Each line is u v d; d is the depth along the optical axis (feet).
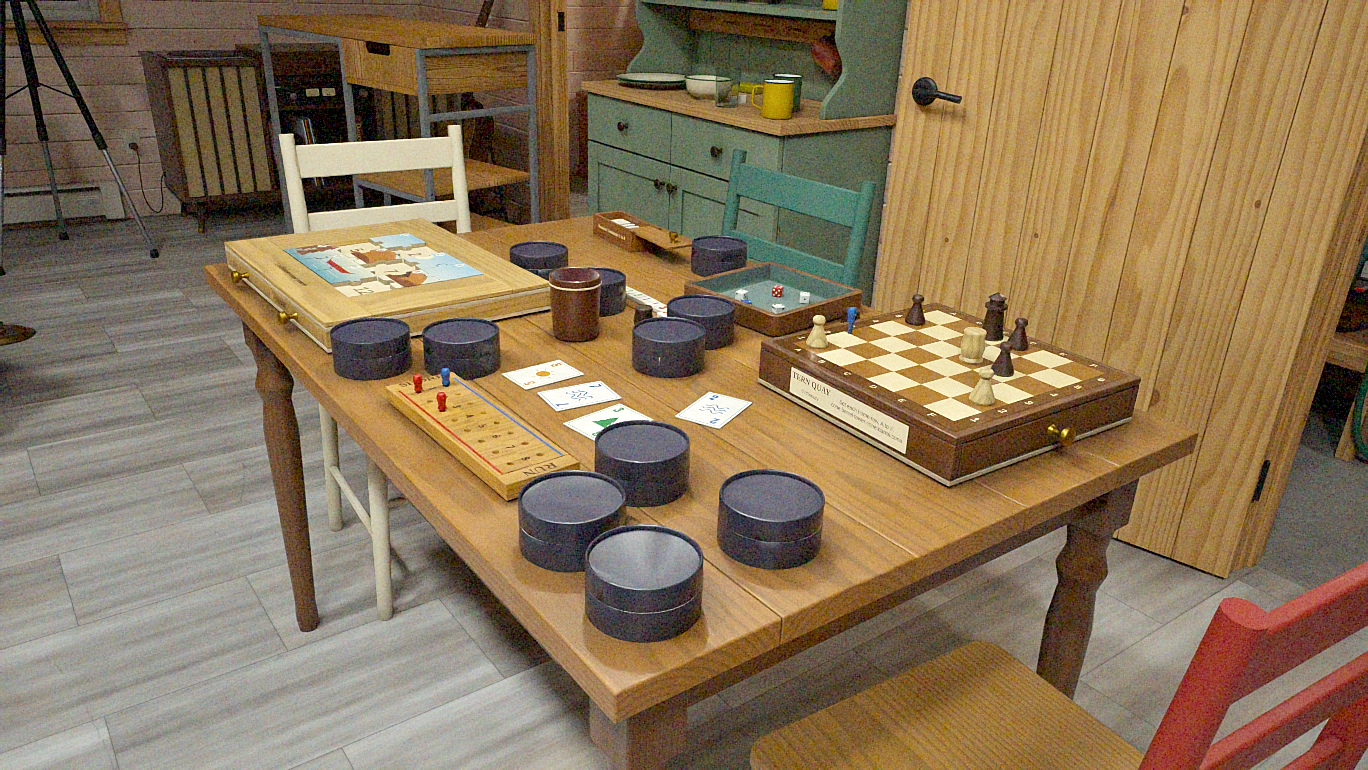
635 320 4.762
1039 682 4.018
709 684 2.977
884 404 3.652
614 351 4.580
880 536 3.172
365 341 4.167
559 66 14.424
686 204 9.795
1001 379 3.887
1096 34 6.847
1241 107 6.414
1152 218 6.942
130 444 8.752
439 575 7.070
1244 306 6.725
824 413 3.951
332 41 11.667
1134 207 6.998
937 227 8.017
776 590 2.877
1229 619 1.953
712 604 2.804
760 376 4.255
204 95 14.427
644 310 4.728
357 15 13.358
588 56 19.447
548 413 3.935
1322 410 10.348
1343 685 2.593
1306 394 6.982
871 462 3.642
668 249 5.803
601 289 4.955
